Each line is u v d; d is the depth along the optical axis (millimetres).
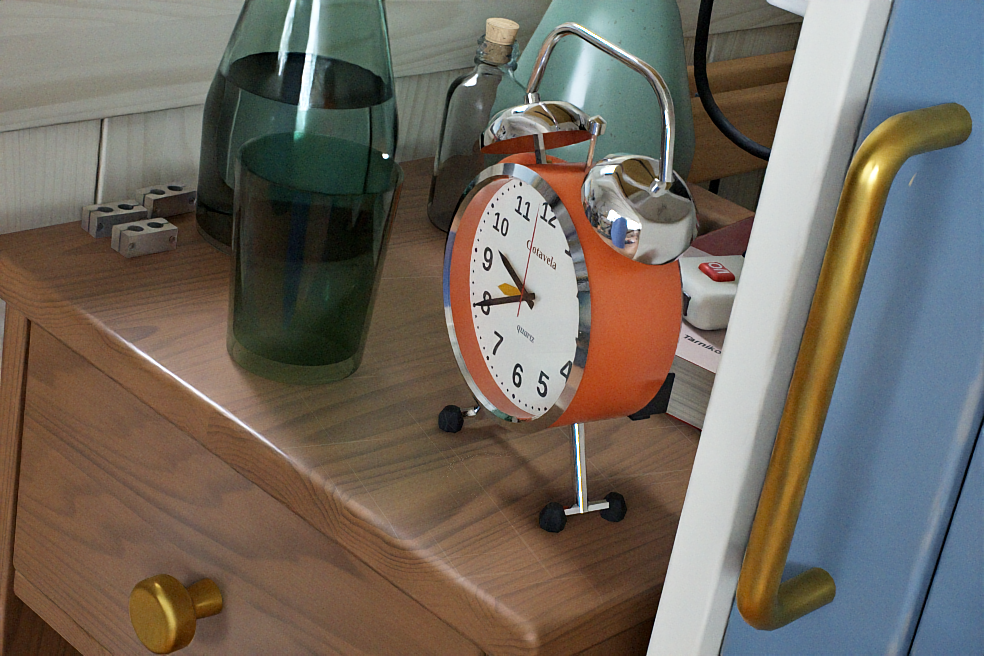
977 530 499
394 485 663
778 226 508
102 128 869
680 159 911
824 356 470
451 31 998
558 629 604
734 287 768
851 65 484
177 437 731
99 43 837
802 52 492
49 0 808
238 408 694
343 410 707
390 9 958
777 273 511
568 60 890
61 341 756
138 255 800
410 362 753
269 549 703
